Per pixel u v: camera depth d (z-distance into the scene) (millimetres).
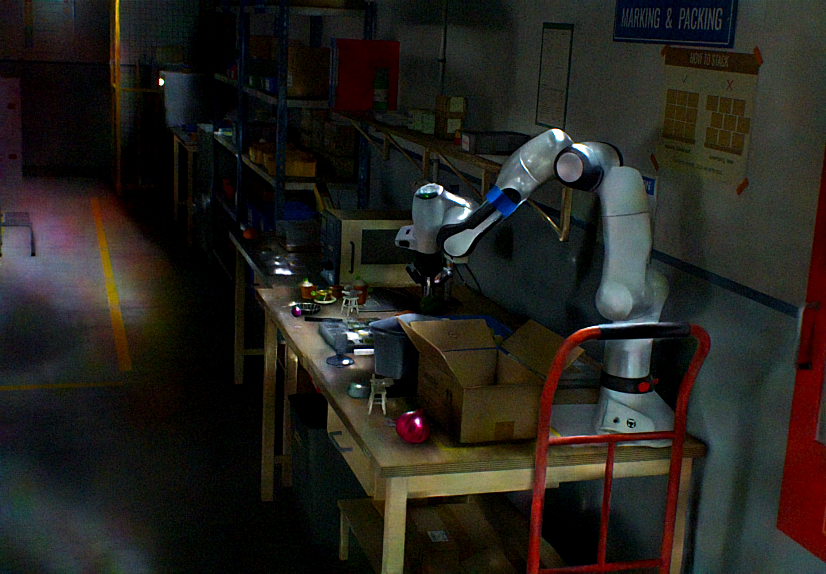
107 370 5707
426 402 2868
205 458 4636
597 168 2680
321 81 5685
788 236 2445
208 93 9935
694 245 2809
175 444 4770
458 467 2558
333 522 3901
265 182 7793
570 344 2281
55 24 11850
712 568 2754
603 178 2700
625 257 2685
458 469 2559
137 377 5621
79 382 5502
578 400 3021
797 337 2005
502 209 2838
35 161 12100
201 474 4472
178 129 9630
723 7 2651
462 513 3403
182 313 6870
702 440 2788
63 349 6022
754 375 2573
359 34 5907
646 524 3064
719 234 2701
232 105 9811
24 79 11888
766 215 2520
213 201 8047
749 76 2568
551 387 2353
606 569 2518
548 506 3685
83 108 12117
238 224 6919
